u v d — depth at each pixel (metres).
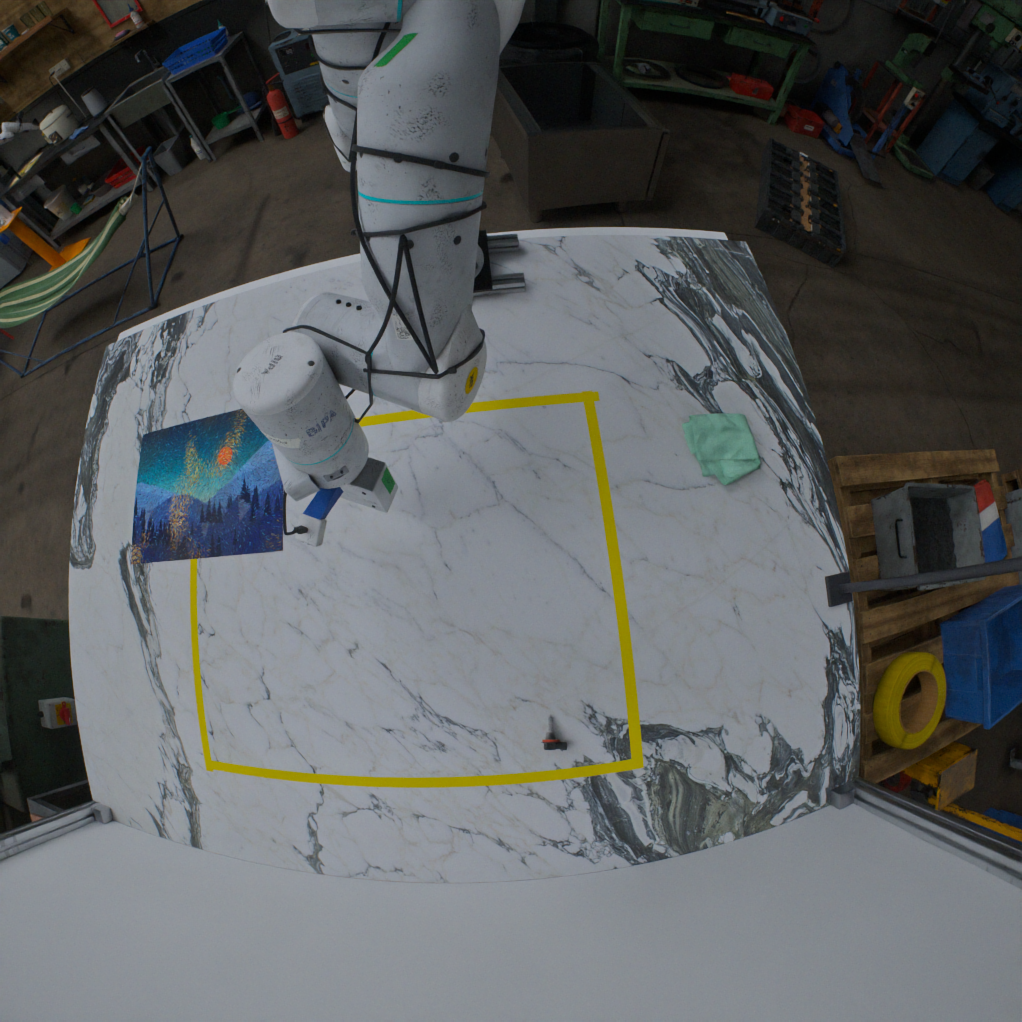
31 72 0.972
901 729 0.923
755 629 0.709
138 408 0.833
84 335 1.877
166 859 0.540
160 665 0.707
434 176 0.256
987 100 1.306
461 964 0.397
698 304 0.848
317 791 0.660
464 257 0.330
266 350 0.379
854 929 0.290
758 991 0.258
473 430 0.793
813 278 1.808
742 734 0.670
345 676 0.706
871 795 0.546
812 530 0.743
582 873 0.623
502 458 0.781
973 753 0.925
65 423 1.740
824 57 1.800
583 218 1.874
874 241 1.902
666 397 0.801
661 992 0.302
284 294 0.878
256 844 0.630
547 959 0.401
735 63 2.098
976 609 0.997
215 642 0.718
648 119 1.358
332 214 1.933
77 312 1.937
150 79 1.489
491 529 0.755
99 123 1.396
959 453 1.182
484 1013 0.300
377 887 0.596
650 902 0.501
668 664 0.702
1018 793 1.160
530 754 0.675
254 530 0.761
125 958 0.254
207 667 0.708
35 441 1.731
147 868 0.486
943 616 1.125
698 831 0.633
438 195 0.270
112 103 1.478
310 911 0.493
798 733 0.664
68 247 2.138
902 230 1.950
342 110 0.351
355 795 0.660
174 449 0.803
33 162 1.438
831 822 0.563
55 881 0.334
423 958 0.407
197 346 0.860
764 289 0.860
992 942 0.161
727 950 0.346
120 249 2.041
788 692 0.682
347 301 0.426
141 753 0.663
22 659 0.776
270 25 1.527
